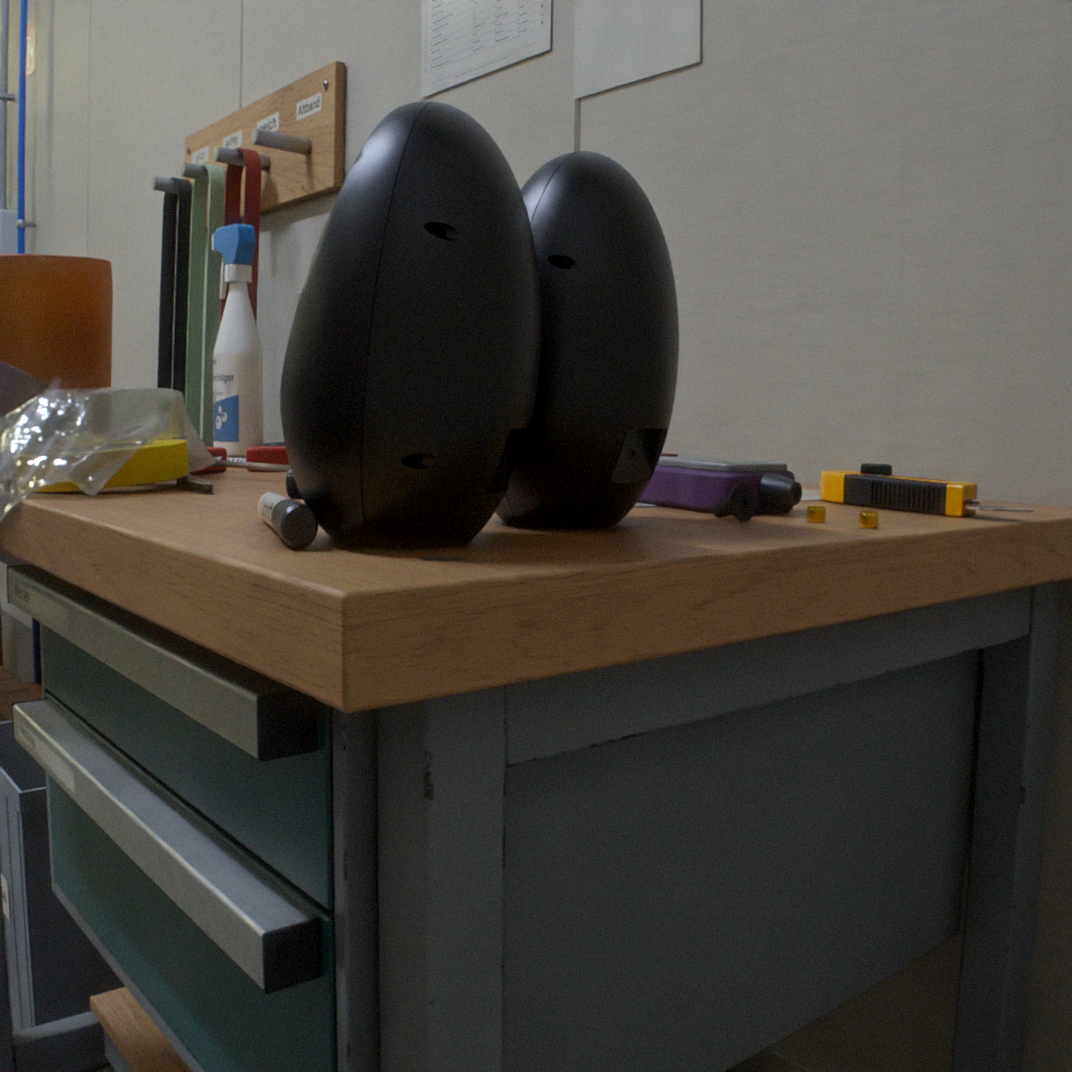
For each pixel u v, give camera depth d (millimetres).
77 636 722
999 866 860
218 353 1437
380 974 514
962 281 945
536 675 462
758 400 1132
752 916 707
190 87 2269
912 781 821
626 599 492
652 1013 652
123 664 648
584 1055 618
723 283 1161
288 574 441
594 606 479
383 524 513
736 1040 708
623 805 621
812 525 680
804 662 645
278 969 513
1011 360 913
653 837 639
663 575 506
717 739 669
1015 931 856
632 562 496
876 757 785
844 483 847
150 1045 1393
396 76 1640
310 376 500
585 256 588
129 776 722
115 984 1697
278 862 560
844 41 1024
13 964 1705
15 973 1698
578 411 593
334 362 492
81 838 849
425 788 475
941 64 946
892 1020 1033
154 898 718
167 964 706
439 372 490
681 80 1192
